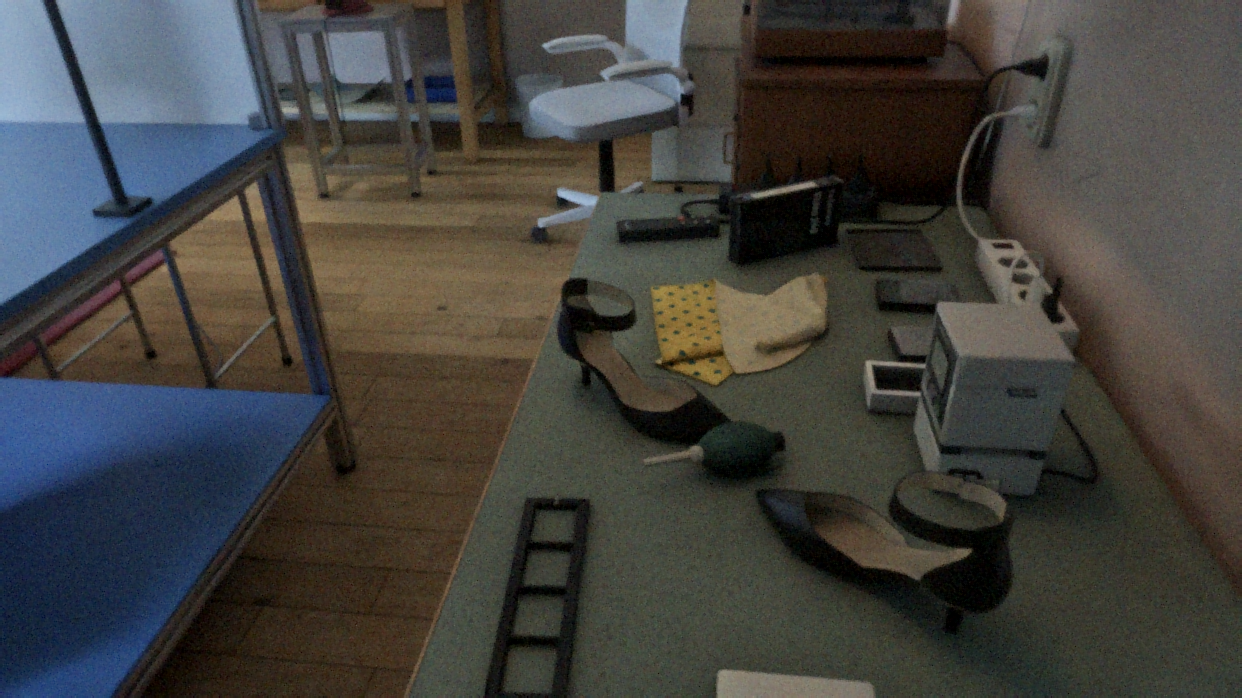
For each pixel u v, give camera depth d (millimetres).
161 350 2550
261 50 1540
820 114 1470
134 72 1615
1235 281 790
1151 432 930
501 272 2956
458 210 3469
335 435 1965
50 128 1653
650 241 1375
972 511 810
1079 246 1136
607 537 793
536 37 4311
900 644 680
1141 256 968
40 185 1367
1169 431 893
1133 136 998
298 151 4202
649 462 839
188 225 1367
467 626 706
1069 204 1174
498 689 650
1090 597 716
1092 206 1101
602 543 786
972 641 680
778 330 1079
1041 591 723
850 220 1416
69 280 1123
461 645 690
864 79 1427
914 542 777
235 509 1579
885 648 677
